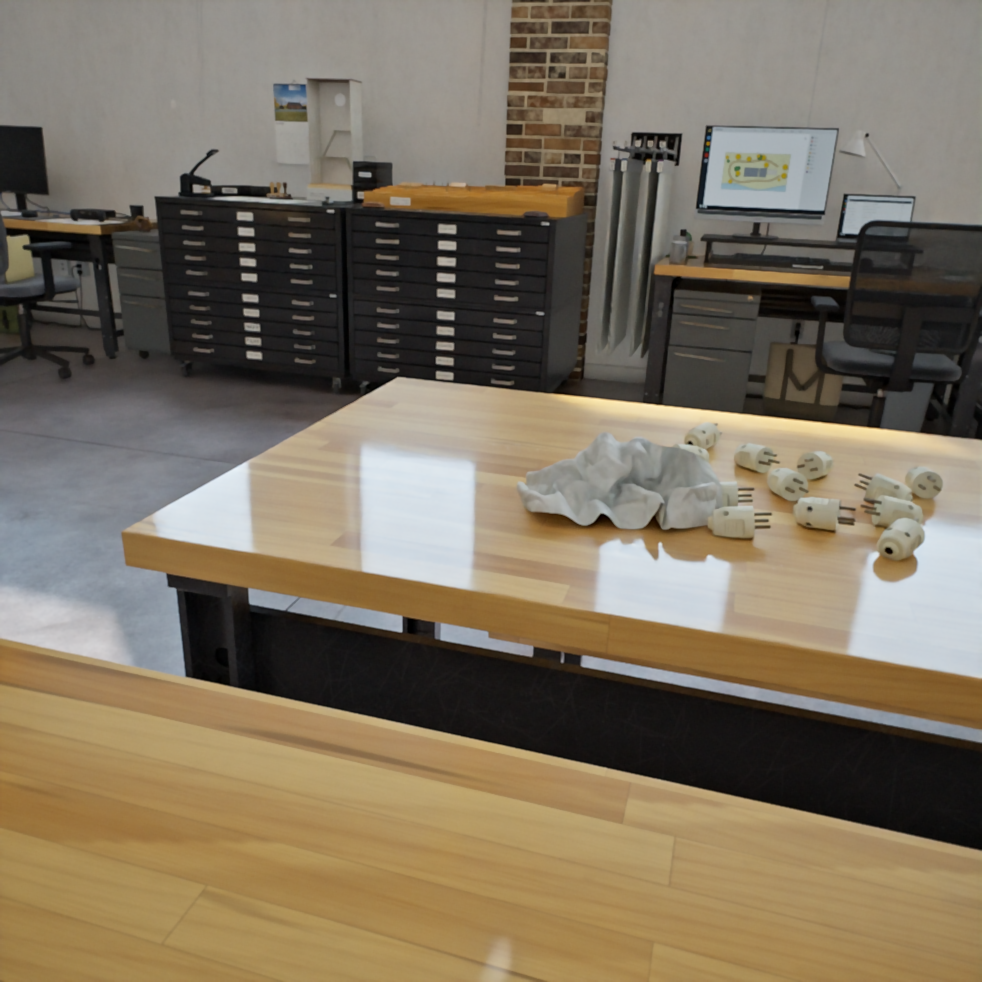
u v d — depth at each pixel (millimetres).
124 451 3475
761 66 4246
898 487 1095
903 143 4188
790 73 4222
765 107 4301
